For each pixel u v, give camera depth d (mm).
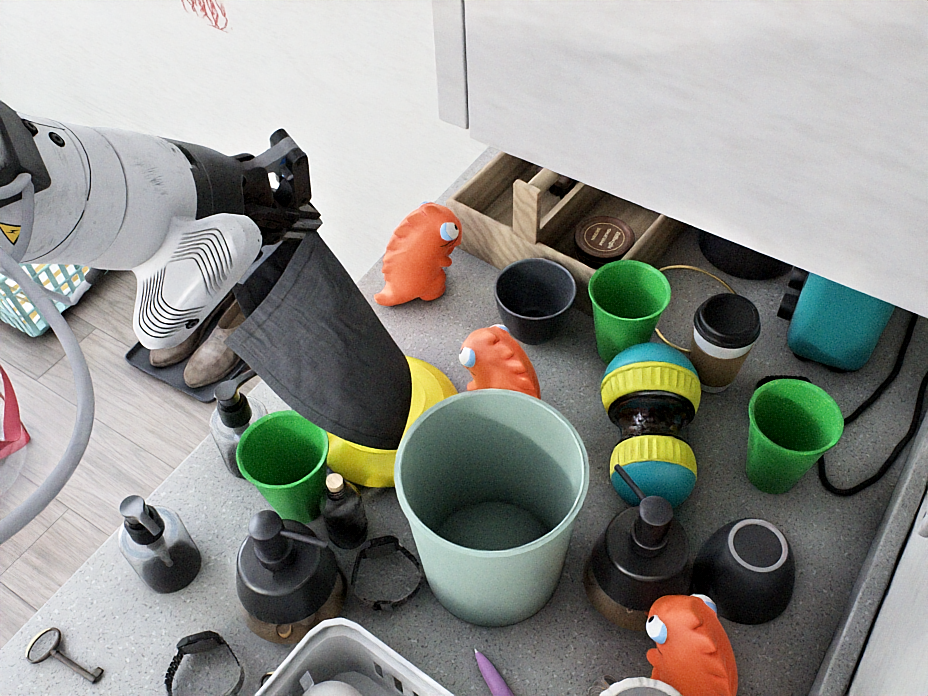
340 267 697
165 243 481
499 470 867
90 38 2031
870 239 352
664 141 376
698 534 884
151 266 486
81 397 269
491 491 895
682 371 892
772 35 318
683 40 339
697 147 368
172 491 932
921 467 853
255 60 1747
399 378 825
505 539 883
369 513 910
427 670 811
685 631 708
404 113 1609
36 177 381
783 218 368
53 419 2114
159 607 855
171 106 2035
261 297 717
